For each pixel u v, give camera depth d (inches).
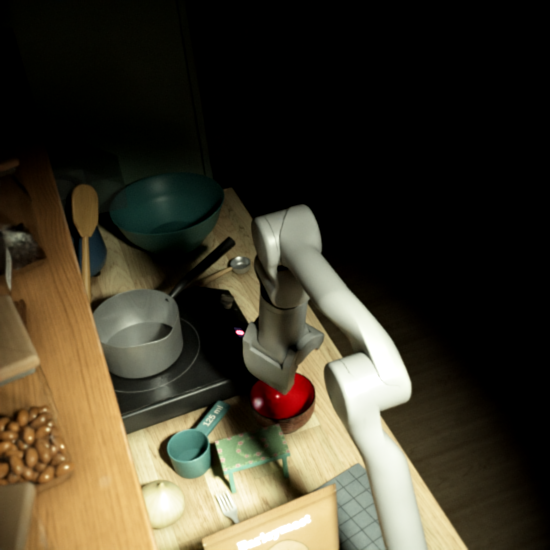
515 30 193.18
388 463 31.66
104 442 25.74
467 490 88.16
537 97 163.42
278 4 122.15
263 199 141.24
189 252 68.48
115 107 68.40
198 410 53.47
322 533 37.67
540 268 118.43
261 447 47.30
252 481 48.33
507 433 94.06
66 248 35.05
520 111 159.16
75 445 25.75
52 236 35.94
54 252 34.88
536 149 146.56
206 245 69.10
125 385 52.83
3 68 53.20
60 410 27.08
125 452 25.32
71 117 67.54
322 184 143.52
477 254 122.60
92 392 27.64
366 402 30.59
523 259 120.55
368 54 132.58
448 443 93.67
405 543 32.34
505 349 105.39
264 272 38.81
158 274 66.32
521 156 145.03
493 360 103.96
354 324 31.41
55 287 32.79
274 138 135.53
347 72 133.14
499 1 210.15
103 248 66.80
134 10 64.27
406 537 32.30
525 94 165.01
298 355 42.66
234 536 35.71
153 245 65.28
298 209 36.65
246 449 47.28
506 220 129.20
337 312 31.83
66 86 65.88
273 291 38.10
